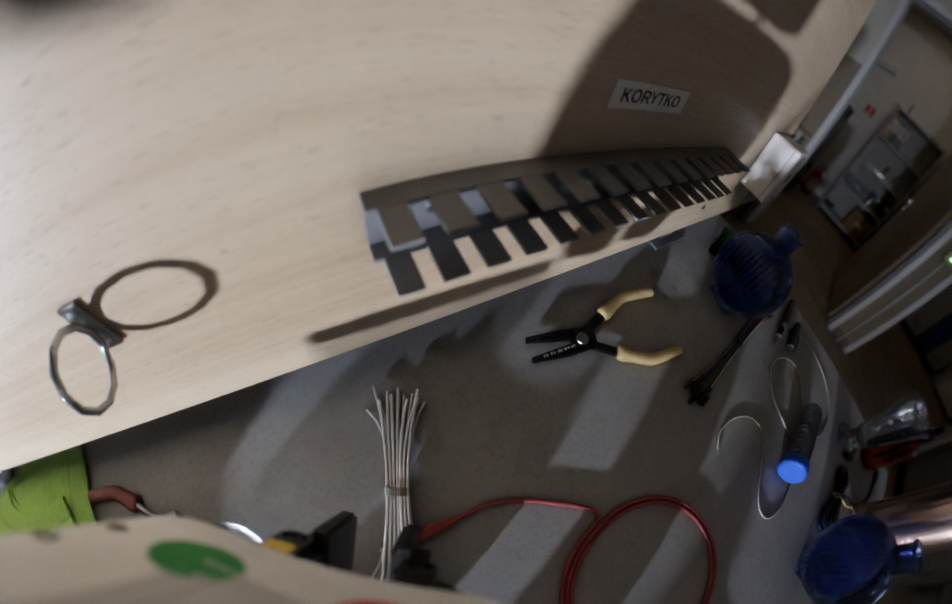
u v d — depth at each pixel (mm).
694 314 322
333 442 200
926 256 784
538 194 125
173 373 122
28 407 57
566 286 313
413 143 105
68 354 67
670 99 143
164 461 152
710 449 234
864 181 2241
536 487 206
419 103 93
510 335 274
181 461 158
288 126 76
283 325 146
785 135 259
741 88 160
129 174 53
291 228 106
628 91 127
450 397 236
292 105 72
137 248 69
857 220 2340
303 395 214
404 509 173
